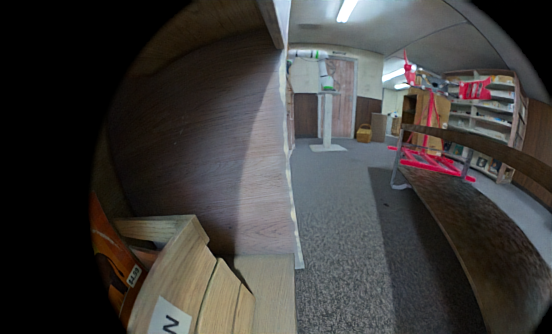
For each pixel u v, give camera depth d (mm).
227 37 98
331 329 267
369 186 958
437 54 1522
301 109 2809
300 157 1580
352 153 1827
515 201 901
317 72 2397
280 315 226
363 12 930
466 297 279
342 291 361
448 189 605
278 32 94
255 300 244
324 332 259
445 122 1787
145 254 125
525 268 150
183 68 99
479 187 1138
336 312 307
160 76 80
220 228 291
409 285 362
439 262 421
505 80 631
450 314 251
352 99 2893
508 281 152
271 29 85
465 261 243
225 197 254
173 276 73
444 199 510
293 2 702
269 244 343
